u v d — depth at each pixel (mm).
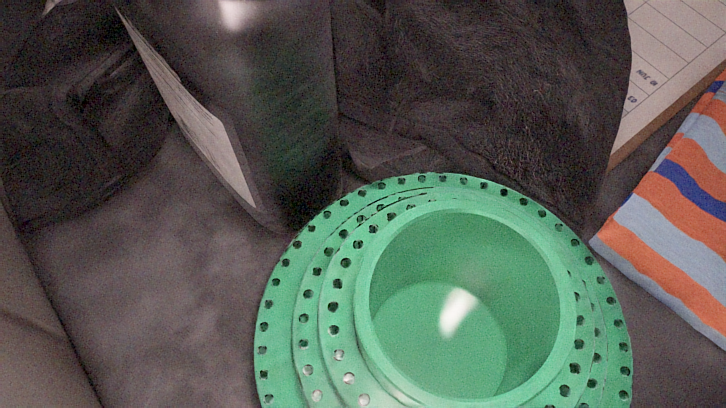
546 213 281
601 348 232
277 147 236
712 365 294
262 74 194
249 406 283
